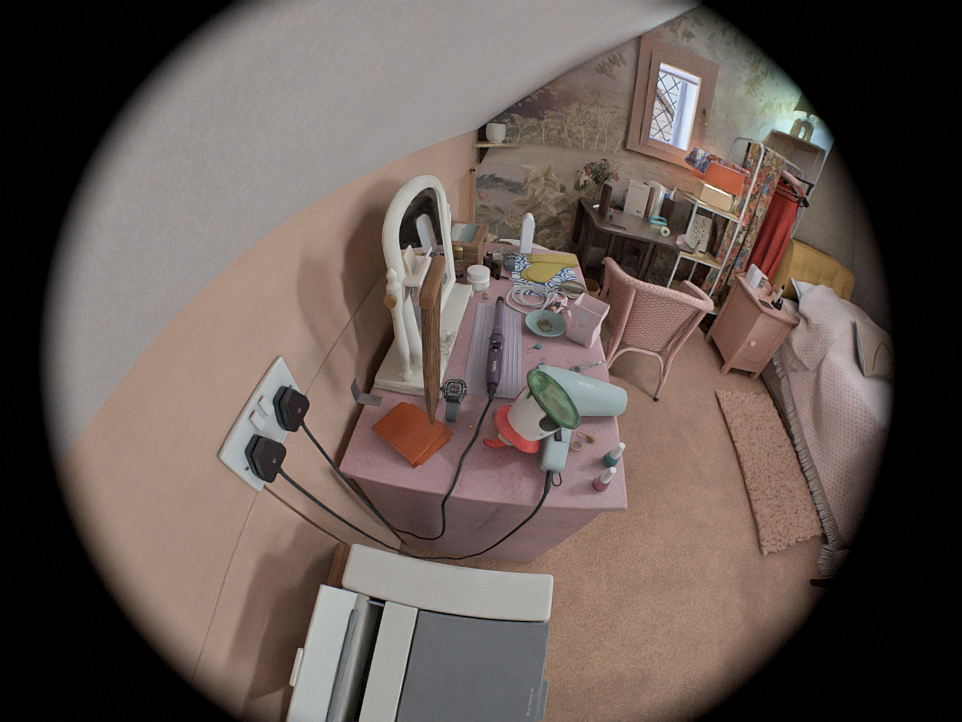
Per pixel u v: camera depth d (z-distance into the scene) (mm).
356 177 437
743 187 1259
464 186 1707
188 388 199
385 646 258
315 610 236
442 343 685
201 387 216
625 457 1335
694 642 639
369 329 631
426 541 920
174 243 113
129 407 132
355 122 214
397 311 487
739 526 974
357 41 95
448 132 811
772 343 1437
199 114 60
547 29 250
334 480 519
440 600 311
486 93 542
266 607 271
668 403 1564
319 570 440
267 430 313
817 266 1211
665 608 786
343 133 217
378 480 487
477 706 201
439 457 523
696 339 1999
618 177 1623
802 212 1127
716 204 1373
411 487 482
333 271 449
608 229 1434
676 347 1356
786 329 1320
